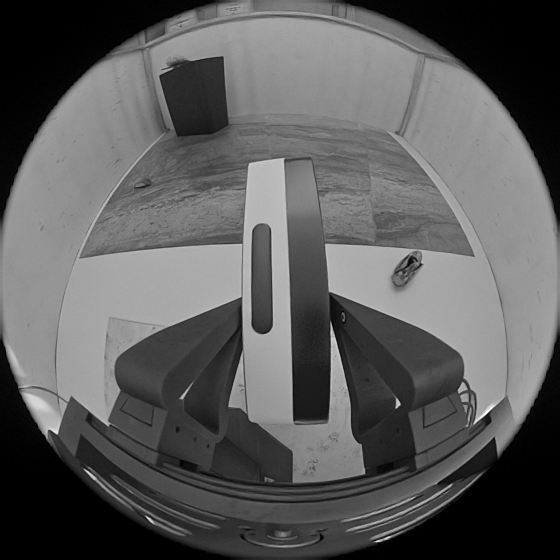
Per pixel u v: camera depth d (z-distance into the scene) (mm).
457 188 388
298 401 73
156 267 280
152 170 422
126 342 209
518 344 143
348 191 357
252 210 94
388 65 280
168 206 340
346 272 277
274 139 464
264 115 594
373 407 57
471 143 237
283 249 87
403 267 247
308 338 78
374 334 52
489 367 182
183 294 260
